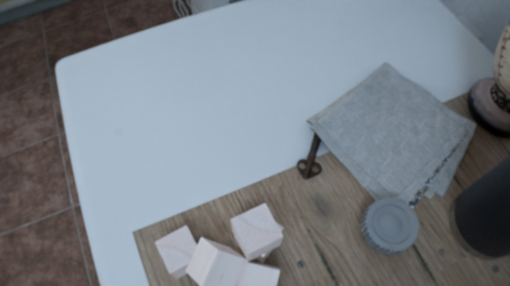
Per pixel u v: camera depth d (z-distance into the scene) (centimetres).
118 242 32.6
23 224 117.9
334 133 37.3
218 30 46.1
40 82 149.2
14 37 163.5
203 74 42.4
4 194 123.2
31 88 147.6
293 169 36.4
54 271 110.3
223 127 38.8
